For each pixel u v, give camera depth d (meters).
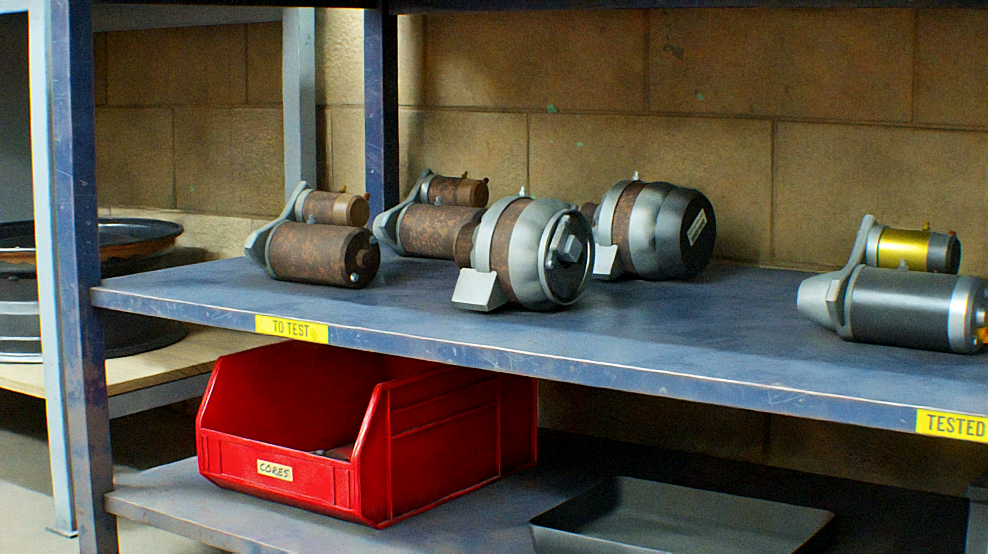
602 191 2.038
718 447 1.980
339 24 2.295
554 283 1.507
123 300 1.686
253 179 2.464
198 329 2.427
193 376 2.147
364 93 2.178
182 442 2.471
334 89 2.321
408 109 2.235
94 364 1.741
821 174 1.828
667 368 1.255
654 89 1.962
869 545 1.559
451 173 2.198
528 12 2.070
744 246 1.912
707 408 1.982
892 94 1.751
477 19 2.127
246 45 2.435
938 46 1.703
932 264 1.332
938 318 1.276
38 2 1.844
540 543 1.529
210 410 1.768
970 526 1.258
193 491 1.788
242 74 2.446
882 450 1.828
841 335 1.351
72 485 1.959
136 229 2.499
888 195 1.775
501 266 1.508
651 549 1.445
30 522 2.014
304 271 1.708
